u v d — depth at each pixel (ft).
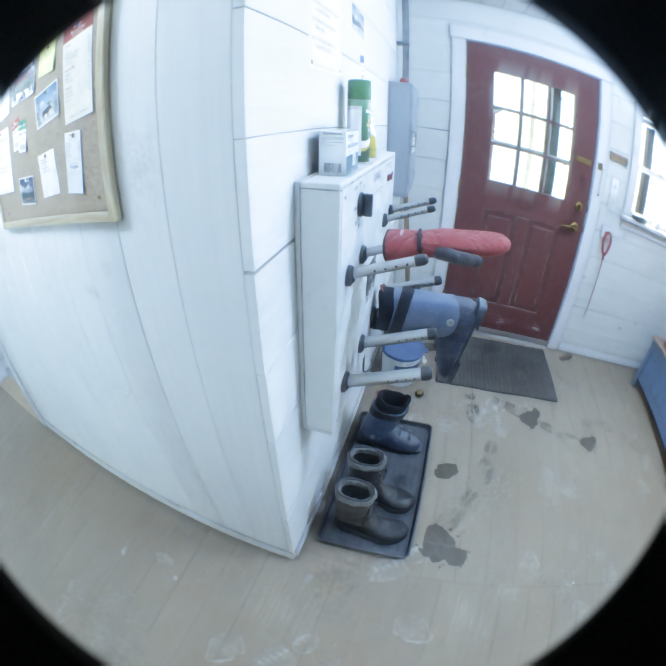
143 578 3.423
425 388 6.594
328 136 1.885
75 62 1.196
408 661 2.619
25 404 5.769
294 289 2.247
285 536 3.523
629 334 6.409
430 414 6.042
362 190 2.305
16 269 2.665
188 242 1.724
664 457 4.262
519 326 7.647
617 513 3.690
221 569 3.729
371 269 2.232
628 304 6.076
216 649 2.743
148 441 3.331
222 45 1.082
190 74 1.194
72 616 2.586
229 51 1.094
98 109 1.344
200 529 4.207
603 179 4.953
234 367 2.127
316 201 1.894
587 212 5.541
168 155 1.469
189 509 4.203
